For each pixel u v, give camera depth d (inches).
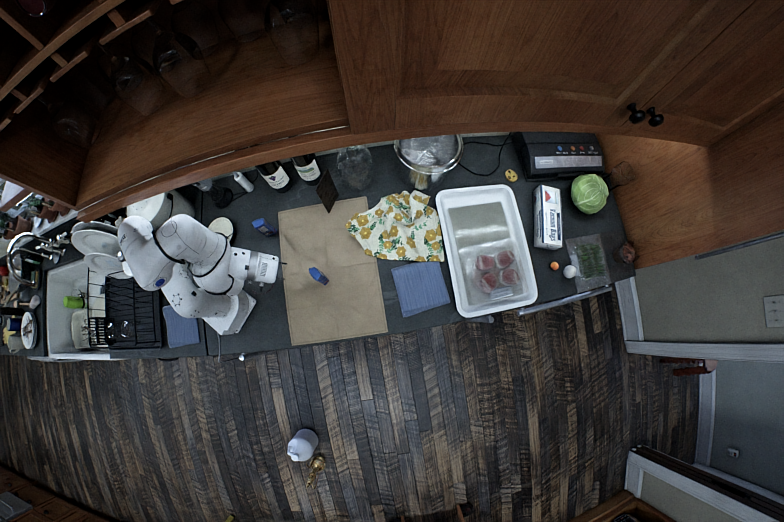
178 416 60.78
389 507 57.64
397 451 61.12
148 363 63.40
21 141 7.64
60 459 51.15
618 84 11.16
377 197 35.29
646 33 7.13
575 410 62.77
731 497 20.31
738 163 14.15
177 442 59.02
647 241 30.85
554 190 33.48
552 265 32.86
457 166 36.35
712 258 35.99
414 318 32.47
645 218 30.60
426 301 32.55
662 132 15.81
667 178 25.16
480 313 31.55
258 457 59.70
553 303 36.71
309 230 34.32
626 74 10.23
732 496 20.32
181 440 59.27
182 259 17.94
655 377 63.83
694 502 29.04
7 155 6.76
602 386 63.94
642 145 28.07
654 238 29.40
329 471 59.64
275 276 27.15
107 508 49.38
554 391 64.03
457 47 9.51
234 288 23.64
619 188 34.82
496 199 35.39
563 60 9.99
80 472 51.42
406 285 32.90
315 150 15.63
